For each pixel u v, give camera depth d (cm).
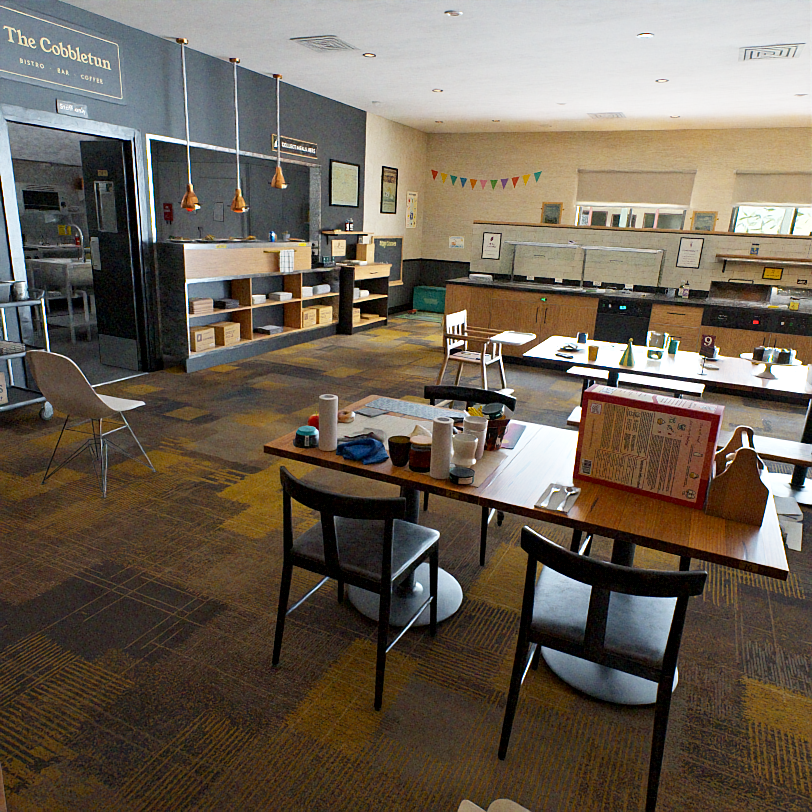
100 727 197.5
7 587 265.6
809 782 191.8
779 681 233.7
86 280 729.3
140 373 609.9
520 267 775.8
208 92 625.2
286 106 735.2
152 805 173.0
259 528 324.2
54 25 477.6
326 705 210.1
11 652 228.1
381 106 848.6
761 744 204.6
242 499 355.6
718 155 906.6
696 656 244.5
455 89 714.9
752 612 275.0
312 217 835.7
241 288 683.8
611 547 323.7
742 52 518.7
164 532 315.6
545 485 210.1
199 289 646.6
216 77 631.5
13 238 475.2
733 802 183.4
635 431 202.7
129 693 211.4
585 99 735.8
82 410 342.4
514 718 208.9
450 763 190.5
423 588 274.0
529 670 231.5
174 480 375.9
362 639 243.4
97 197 583.2
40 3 468.1
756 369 410.3
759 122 837.4
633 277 722.4
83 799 173.9
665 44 507.1
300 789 179.6
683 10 428.5
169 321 613.3
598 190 982.2
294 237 1177.8
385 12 461.1
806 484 413.8
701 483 195.6
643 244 709.9
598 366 399.9
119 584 271.0
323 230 845.4
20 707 203.9
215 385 582.1
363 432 247.3
